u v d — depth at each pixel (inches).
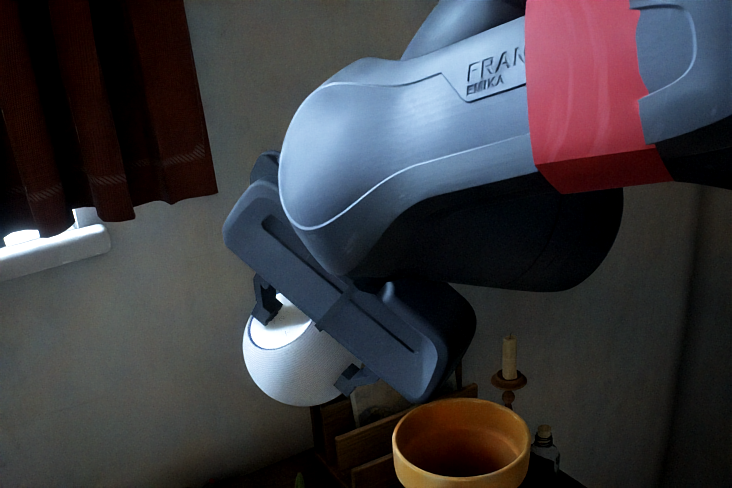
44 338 30.02
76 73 24.55
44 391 30.61
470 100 10.54
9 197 26.37
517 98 9.93
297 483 32.12
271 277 22.01
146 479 34.64
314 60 33.45
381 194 11.89
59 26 23.85
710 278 55.00
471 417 32.38
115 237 30.65
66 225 25.86
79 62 24.41
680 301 56.46
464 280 14.46
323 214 12.75
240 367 35.88
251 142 32.92
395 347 20.76
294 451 39.20
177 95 26.84
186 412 34.89
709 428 58.04
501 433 31.67
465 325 20.42
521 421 30.41
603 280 49.79
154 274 32.10
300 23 32.53
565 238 14.18
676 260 54.44
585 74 8.96
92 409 32.12
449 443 32.55
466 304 20.92
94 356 31.53
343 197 12.38
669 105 8.24
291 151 13.45
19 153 24.09
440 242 12.94
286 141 13.88
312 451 37.46
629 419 57.24
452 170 10.78
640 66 8.56
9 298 28.72
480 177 10.44
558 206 13.85
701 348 57.20
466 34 15.70
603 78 8.82
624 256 50.41
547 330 47.89
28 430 30.62
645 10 8.64
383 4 34.54
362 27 34.29
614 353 53.13
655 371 57.33
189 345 34.01
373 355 21.23
